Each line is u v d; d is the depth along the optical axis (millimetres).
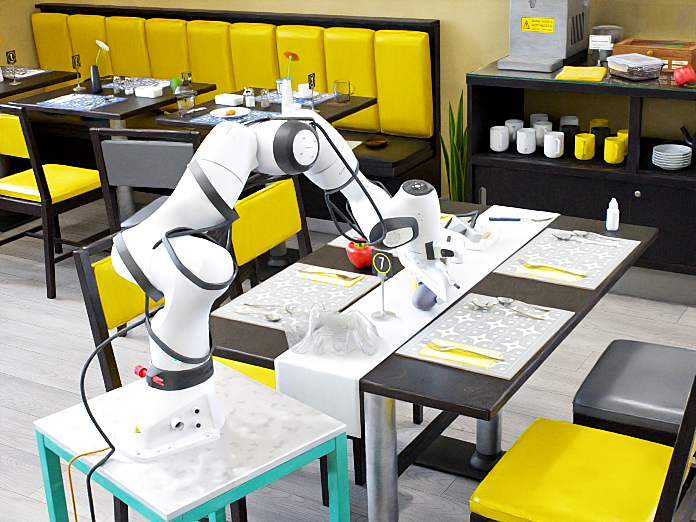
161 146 3970
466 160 5033
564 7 4503
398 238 2384
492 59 5104
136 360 4126
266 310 2607
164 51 5901
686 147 4372
